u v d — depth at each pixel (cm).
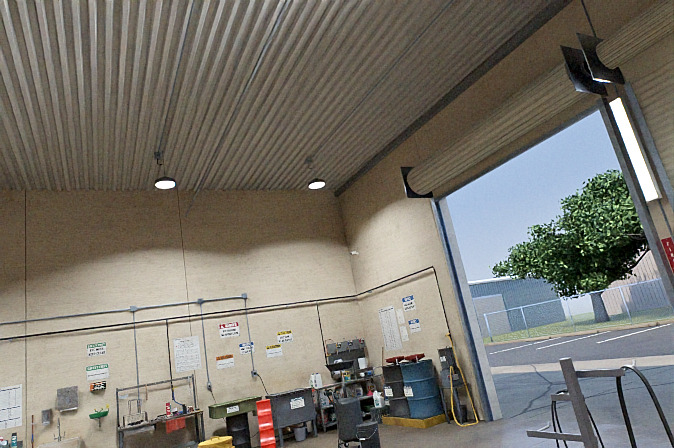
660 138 471.5
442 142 772.6
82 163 766.2
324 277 1025.1
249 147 810.1
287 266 993.9
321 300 996.6
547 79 531.8
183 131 717.0
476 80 697.1
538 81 545.6
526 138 616.4
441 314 791.6
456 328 759.7
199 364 853.0
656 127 474.3
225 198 980.1
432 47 622.8
